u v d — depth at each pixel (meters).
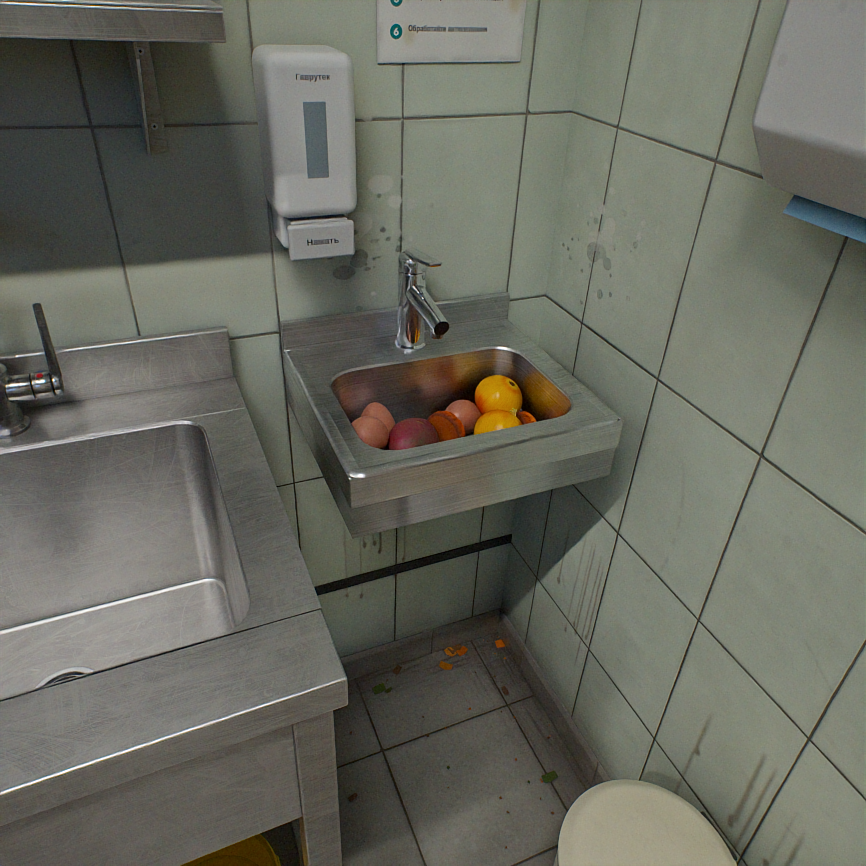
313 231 0.924
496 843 1.347
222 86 0.883
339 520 1.356
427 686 1.622
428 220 1.088
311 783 0.724
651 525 1.097
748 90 0.787
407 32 0.930
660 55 0.898
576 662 1.415
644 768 1.257
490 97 1.023
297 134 0.858
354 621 1.535
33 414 0.965
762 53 0.764
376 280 1.109
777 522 0.864
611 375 1.118
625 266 1.036
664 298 0.972
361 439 0.988
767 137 0.630
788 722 0.914
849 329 0.728
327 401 0.983
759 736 0.969
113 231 0.924
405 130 1.000
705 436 0.949
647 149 0.949
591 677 1.370
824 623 0.830
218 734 0.606
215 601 1.093
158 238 0.949
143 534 1.041
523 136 1.076
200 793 0.665
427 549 1.501
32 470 0.923
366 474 0.847
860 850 0.851
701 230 0.887
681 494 1.017
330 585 1.438
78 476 0.953
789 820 0.949
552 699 1.534
